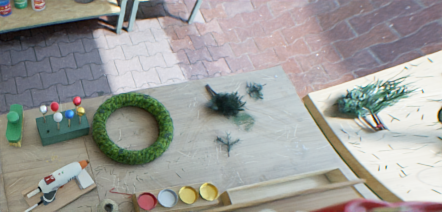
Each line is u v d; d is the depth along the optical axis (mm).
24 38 2214
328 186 516
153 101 984
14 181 952
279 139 987
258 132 997
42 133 952
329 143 1023
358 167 956
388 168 941
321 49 2111
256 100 1041
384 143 968
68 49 2168
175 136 995
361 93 986
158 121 981
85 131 976
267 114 1021
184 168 956
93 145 990
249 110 1027
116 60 2126
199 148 979
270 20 2224
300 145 977
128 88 2042
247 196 914
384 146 965
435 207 446
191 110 1029
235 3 2297
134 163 935
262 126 1004
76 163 807
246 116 1018
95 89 2044
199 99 1044
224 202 905
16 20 1983
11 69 2115
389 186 922
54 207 905
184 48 2160
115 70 2096
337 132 989
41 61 2135
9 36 2225
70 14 1993
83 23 2257
